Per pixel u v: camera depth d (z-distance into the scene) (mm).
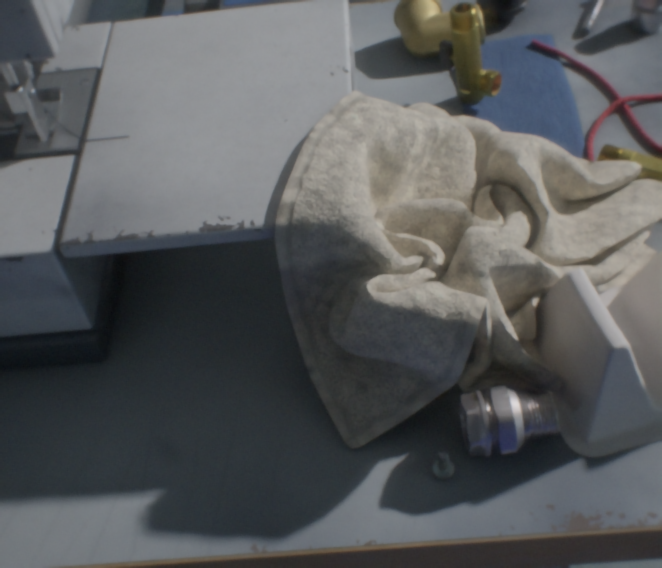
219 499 533
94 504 541
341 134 559
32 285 554
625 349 500
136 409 582
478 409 510
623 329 567
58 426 580
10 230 549
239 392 582
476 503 514
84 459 562
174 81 623
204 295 640
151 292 647
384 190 590
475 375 550
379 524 512
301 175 535
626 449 525
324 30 643
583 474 518
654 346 556
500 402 511
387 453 541
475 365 554
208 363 600
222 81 617
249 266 653
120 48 657
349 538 508
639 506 502
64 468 559
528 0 801
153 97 614
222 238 527
